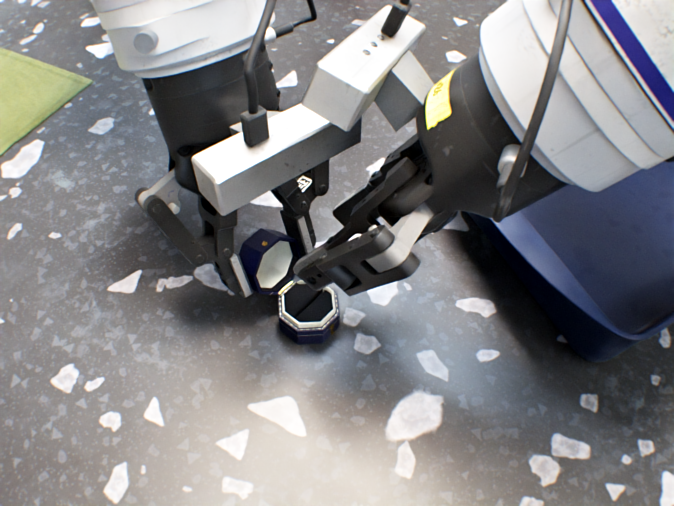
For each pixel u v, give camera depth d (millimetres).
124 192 492
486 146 218
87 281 429
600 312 334
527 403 368
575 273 437
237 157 256
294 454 346
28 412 354
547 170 210
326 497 328
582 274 437
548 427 356
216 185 248
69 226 465
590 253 451
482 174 226
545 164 208
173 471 335
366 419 363
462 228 471
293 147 265
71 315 408
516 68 190
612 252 452
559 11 172
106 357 386
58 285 425
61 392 366
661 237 465
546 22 177
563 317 383
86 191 493
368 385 379
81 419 354
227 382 378
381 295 427
